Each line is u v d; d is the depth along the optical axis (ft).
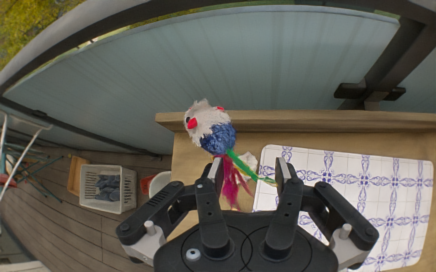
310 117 0.747
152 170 4.189
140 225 0.290
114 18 0.429
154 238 0.292
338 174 0.847
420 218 0.624
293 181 0.387
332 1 0.334
